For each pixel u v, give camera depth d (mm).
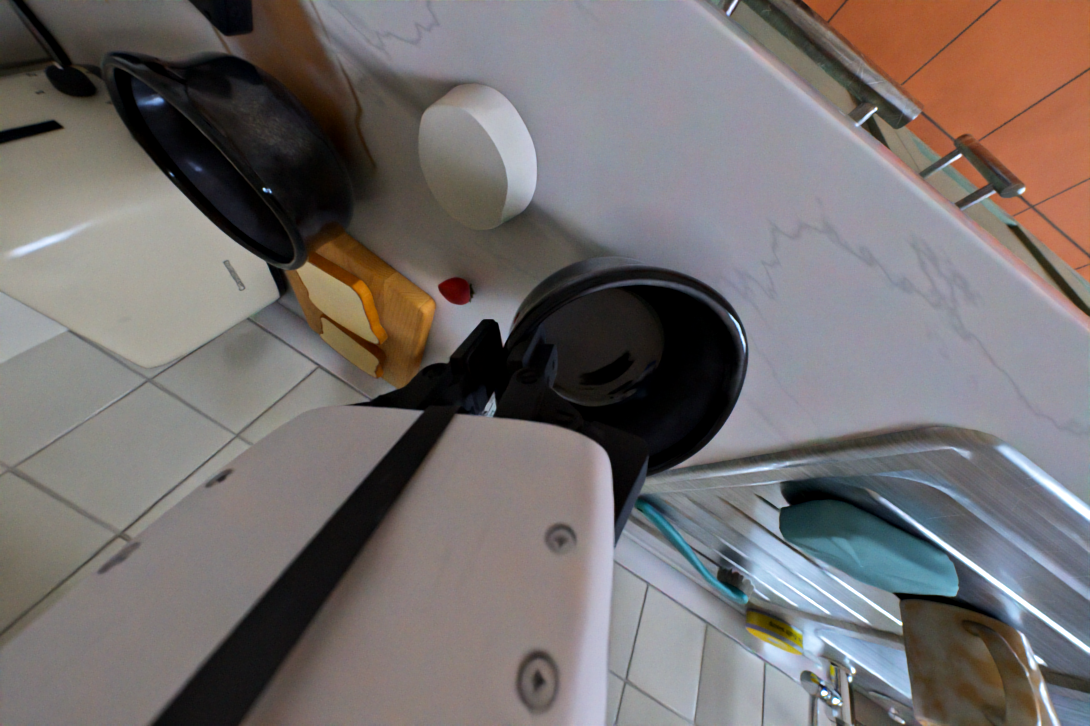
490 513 58
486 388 144
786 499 295
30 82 256
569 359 206
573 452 71
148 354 365
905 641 304
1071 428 146
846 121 118
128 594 51
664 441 180
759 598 538
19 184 232
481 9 135
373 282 311
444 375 117
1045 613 246
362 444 77
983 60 573
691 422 174
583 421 102
